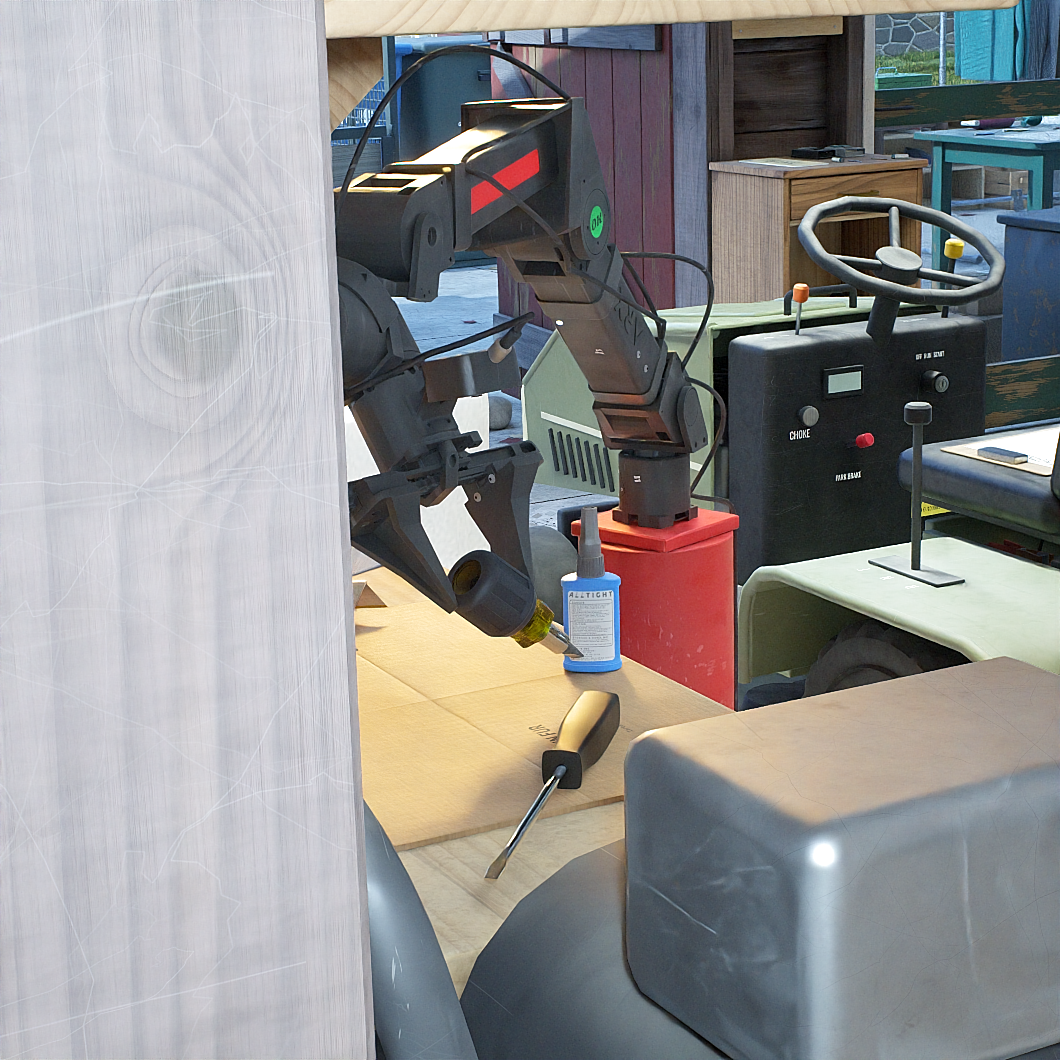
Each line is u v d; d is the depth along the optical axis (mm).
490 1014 796
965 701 705
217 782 377
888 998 623
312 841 388
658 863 676
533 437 4382
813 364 3698
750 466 3742
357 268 1374
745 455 3751
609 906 791
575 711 1319
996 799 632
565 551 4113
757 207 5465
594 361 1774
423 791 1269
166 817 374
